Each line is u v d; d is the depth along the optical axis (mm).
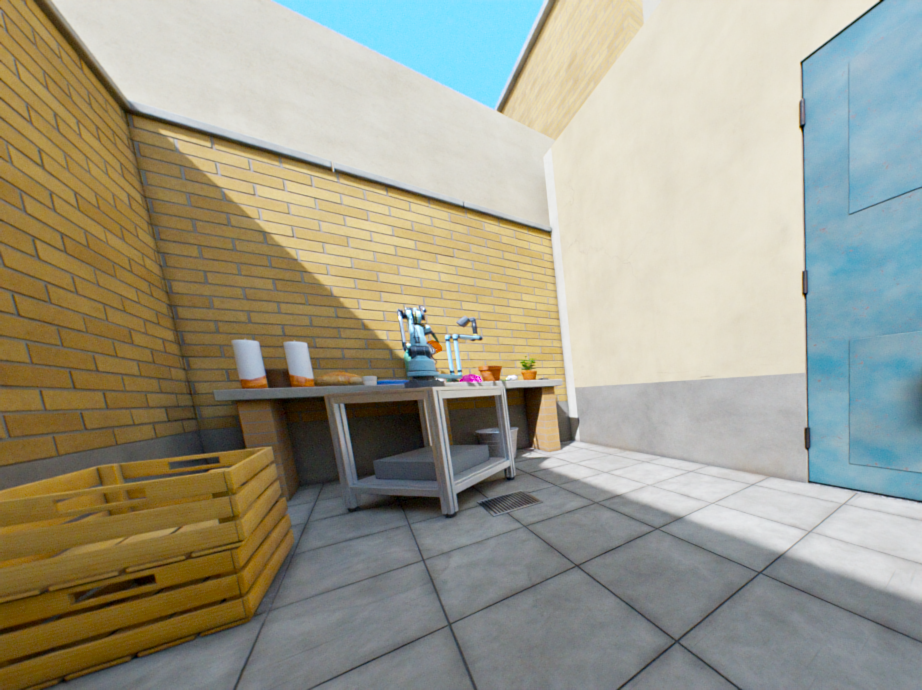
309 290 1654
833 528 887
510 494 1329
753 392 1395
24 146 823
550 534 946
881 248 1010
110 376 977
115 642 538
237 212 1493
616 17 2878
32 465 704
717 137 1365
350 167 1718
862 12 966
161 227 1364
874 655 481
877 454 1087
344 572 798
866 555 747
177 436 1267
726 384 1492
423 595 688
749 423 1429
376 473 1267
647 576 712
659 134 1591
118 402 989
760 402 1377
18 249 761
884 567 697
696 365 1607
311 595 710
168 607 570
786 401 1292
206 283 1445
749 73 1233
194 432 1398
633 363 1966
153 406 1153
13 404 689
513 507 1176
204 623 596
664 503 1143
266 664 527
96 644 527
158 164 1352
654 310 1774
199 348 1437
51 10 964
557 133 3809
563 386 2614
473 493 1380
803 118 1113
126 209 1198
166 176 1368
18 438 690
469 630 578
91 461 855
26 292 760
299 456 1652
